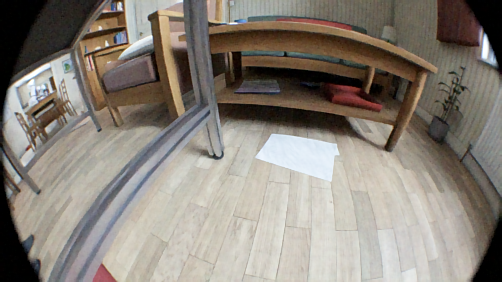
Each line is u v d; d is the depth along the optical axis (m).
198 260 0.258
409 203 0.311
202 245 0.290
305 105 0.561
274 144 0.601
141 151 0.230
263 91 0.668
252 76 1.724
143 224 0.309
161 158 0.257
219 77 1.777
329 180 0.441
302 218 0.347
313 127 0.710
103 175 0.438
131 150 0.587
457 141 0.433
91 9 0.184
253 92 0.666
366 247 0.249
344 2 1.173
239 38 0.434
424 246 0.176
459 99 0.376
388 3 0.883
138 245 0.256
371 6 1.047
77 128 0.940
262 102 0.593
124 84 0.569
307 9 1.411
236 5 1.560
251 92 0.666
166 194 0.404
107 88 0.601
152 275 0.203
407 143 0.587
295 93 0.685
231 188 0.433
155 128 0.752
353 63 1.073
